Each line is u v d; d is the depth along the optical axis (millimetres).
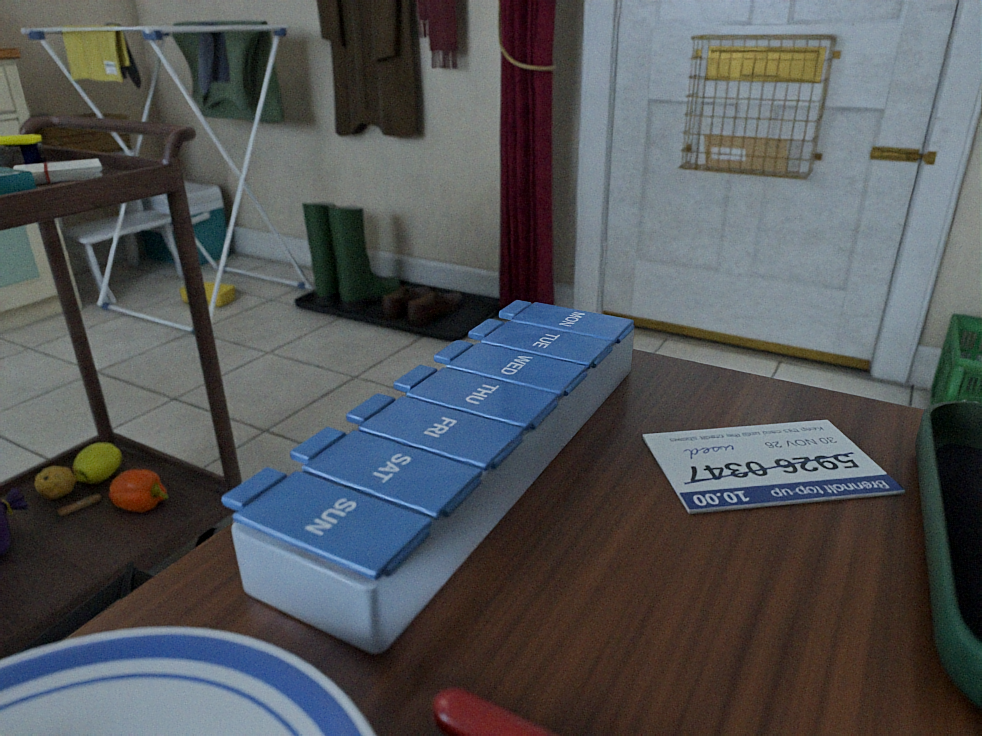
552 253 2368
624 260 2366
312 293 2727
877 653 205
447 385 295
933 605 212
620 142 2225
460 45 2372
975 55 1695
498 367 309
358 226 2490
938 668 200
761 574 235
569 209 2395
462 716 173
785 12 1874
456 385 295
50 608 1123
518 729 170
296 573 209
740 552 245
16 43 2703
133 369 2192
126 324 2523
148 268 3102
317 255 2562
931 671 199
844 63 1851
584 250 2403
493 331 346
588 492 277
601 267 2415
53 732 171
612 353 335
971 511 258
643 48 2086
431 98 2502
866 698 192
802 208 2044
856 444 306
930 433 277
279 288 2848
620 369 352
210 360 1243
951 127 1770
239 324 2511
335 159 2824
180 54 3036
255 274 2953
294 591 213
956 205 1842
